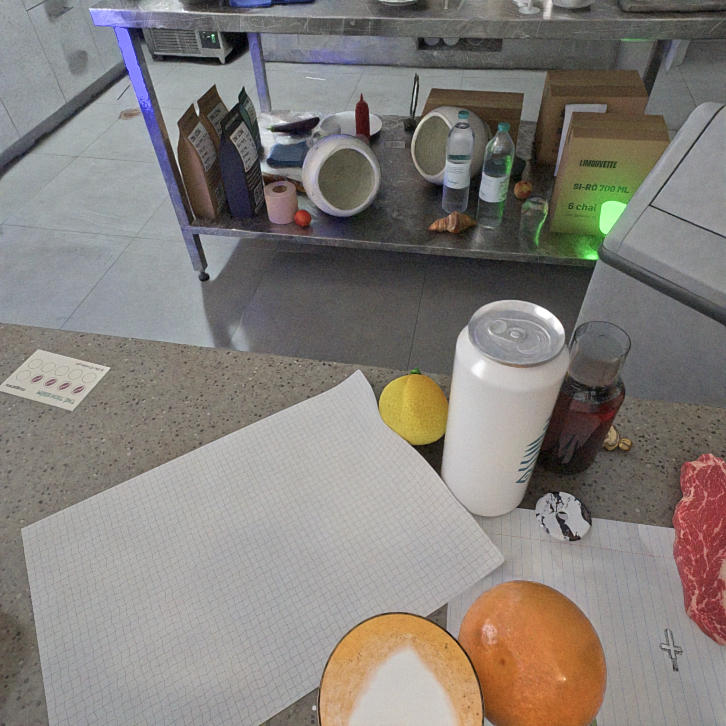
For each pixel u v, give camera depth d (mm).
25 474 464
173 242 2257
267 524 424
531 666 284
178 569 403
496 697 290
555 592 317
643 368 1161
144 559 409
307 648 364
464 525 410
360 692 260
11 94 2654
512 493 395
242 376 529
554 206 1765
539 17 1260
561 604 307
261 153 2240
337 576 395
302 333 1868
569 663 284
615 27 1239
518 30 1275
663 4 1266
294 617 377
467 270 2066
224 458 466
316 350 1810
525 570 394
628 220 1057
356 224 1873
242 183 1821
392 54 3419
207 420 495
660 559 396
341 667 268
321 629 372
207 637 371
